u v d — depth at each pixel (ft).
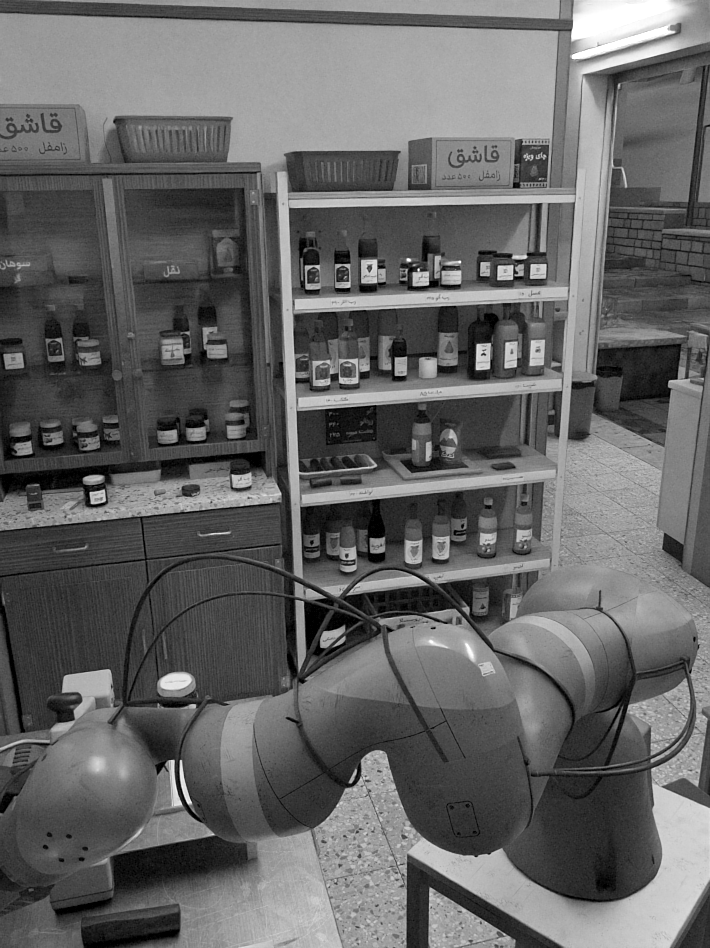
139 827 2.786
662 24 17.033
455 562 10.507
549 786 3.900
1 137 7.915
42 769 2.834
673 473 13.904
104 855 2.801
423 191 8.759
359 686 2.604
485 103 9.719
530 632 3.109
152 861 3.987
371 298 8.960
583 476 18.109
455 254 10.191
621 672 3.303
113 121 8.522
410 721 2.537
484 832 2.520
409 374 10.158
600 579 3.699
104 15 8.472
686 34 16.348
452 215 10.032
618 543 14.723
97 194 8.225
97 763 2.755
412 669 2.568
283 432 10.351
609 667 3.253
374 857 7.917
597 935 3.676
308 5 8.939
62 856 2.798
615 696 3.336
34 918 3.684
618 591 3.601
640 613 3.467
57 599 8.887
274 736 2.647
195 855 4.020
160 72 8.788
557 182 10.209
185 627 9.358
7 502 8.987
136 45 8.656
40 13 8.331
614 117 20.712
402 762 2.580
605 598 3.576
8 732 8.566
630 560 14.055
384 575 10.183
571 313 9.599
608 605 3.485
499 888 3.929
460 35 9.417
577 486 17.513
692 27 16.159
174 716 3.021
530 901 3.855
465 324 10.504
